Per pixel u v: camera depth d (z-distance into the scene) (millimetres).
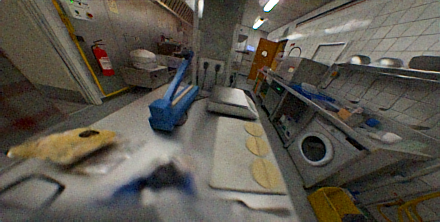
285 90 1898
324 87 1747
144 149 306
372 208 931
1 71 73
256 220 219
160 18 2560
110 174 230
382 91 1026
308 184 1099
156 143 334
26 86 87
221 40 608
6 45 1021
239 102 540
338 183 1143
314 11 2222
